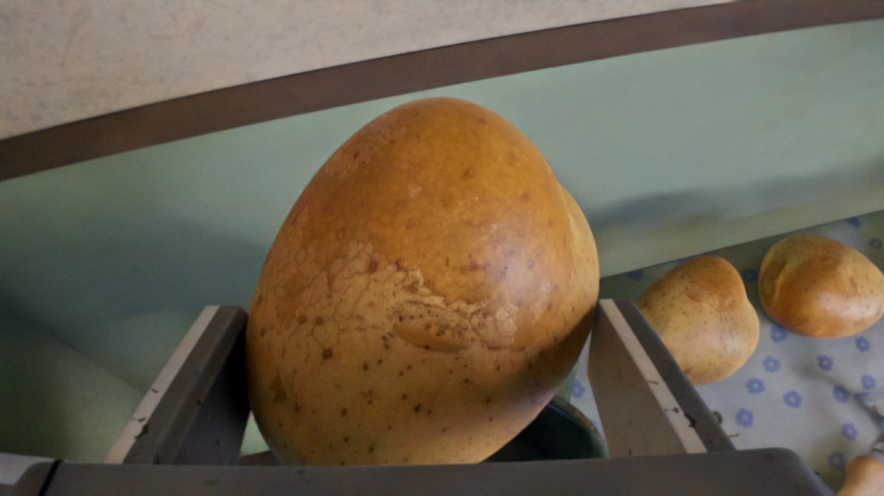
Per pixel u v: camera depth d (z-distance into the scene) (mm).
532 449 378
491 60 281
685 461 71
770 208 520
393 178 107
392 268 105
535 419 328
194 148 283
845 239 463
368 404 107
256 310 118
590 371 140
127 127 259
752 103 366
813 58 338
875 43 338
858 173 502
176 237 342
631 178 412
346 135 303
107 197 296
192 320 437
